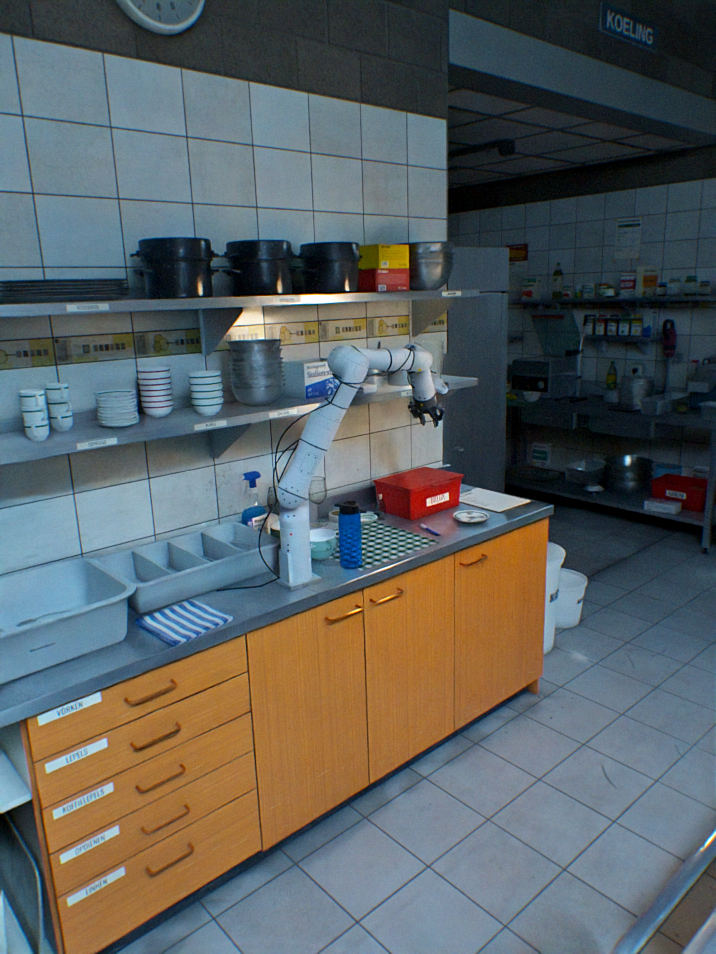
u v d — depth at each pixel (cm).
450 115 387.6
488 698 290.8
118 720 180.6
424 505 282.9
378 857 230.8
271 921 208.5
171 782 194.4
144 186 220.5
